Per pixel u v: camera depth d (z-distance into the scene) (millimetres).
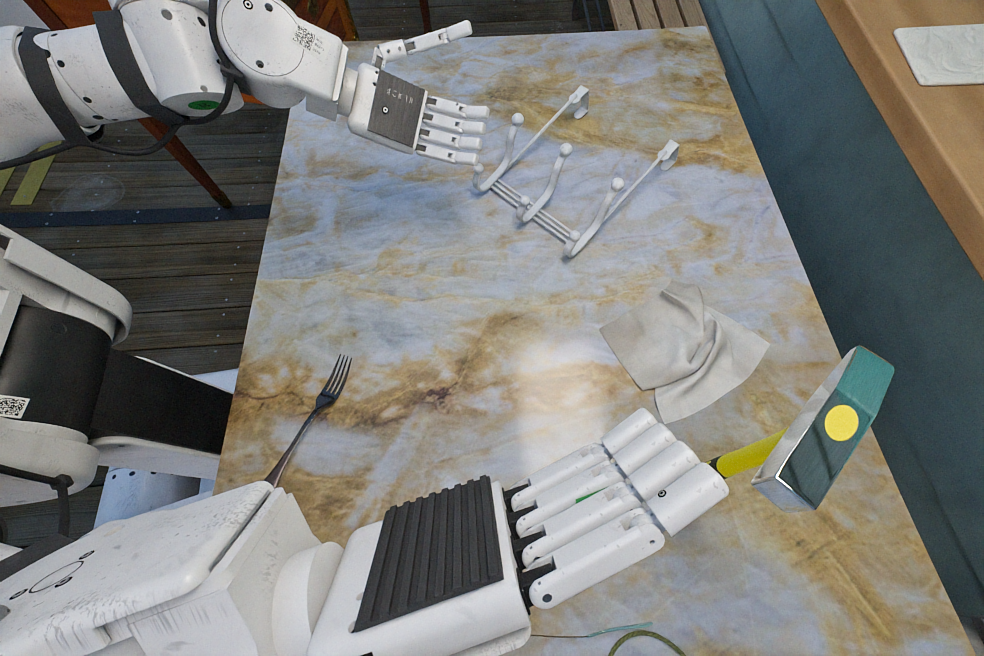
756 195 732
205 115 511
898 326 916
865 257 984
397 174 748
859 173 981
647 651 469
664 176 749
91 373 482
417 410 577
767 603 488
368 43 894
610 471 207
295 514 211
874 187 947
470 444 559
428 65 867
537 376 597
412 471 545
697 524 521
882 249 945
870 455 555
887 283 936
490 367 603
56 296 468
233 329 1515
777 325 631
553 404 581
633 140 784
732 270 670
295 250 682
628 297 649
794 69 1177
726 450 557
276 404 580
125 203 1739
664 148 714
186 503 814
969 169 504
